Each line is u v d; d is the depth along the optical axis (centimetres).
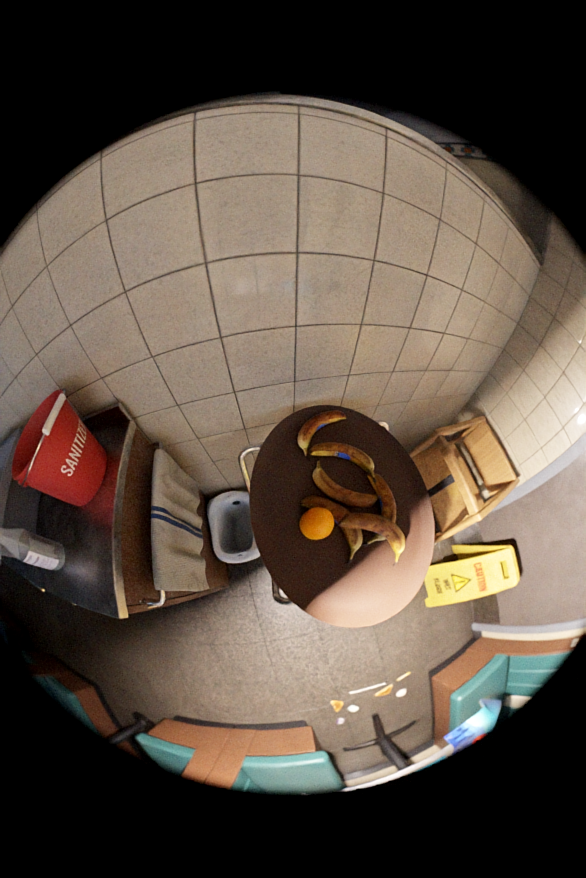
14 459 13.1
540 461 40.4
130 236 12.8
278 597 34.2
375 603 31.0
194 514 56.3
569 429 23.4
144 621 71.5
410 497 43.8
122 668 41.6
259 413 57.5
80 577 19.6
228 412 54.0
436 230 18.2
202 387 44.5
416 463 79.4
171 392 42.8
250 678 59.6
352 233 21.7
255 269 25.9
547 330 23.3
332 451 48.0
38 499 25.2
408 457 48.2
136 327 27.1
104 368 30.2
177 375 39.6
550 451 34.6
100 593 19.2
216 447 65.8
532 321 29.1
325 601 32.1
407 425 86.2
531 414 43.7
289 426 54.1
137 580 28.7
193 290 25.9
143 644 61.0
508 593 44.7
